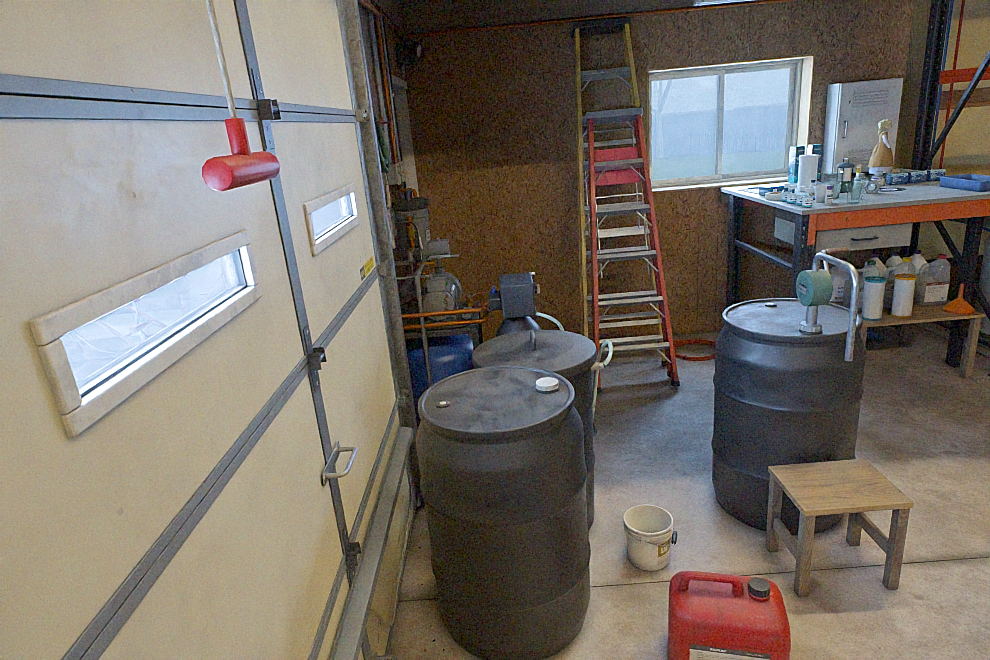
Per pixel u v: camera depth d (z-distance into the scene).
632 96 4.258
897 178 4.017
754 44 4.353
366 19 3.128
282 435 1.377
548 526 1.945
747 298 4.943
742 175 4.838
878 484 2.270
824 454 2.459
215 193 1.149
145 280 0.884
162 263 0.949
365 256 2.375
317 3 1.991
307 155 1.742
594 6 4.235
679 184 4.814
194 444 0.997
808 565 2.245
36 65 0.718
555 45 4.347
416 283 2.780
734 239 4.601
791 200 3.670
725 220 4.745
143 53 0.946
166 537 0.890
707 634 1.887
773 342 2.394
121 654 0.778
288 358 1.454
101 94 0.828
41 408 0.681
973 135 4.703
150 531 0.860
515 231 4.762
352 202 2.245
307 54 1.828
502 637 2.046
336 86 2.148
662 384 4.158
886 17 4.303
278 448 1.347
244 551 1.143
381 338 2.550
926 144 4.367
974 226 3.735
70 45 0.780
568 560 2.038
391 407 2.643
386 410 2.533
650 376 4.300
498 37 4.329
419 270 2.846
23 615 0.633
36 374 0.678
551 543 1.969
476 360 2.534
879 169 4.099
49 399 0.694
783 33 4.332
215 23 0.356
